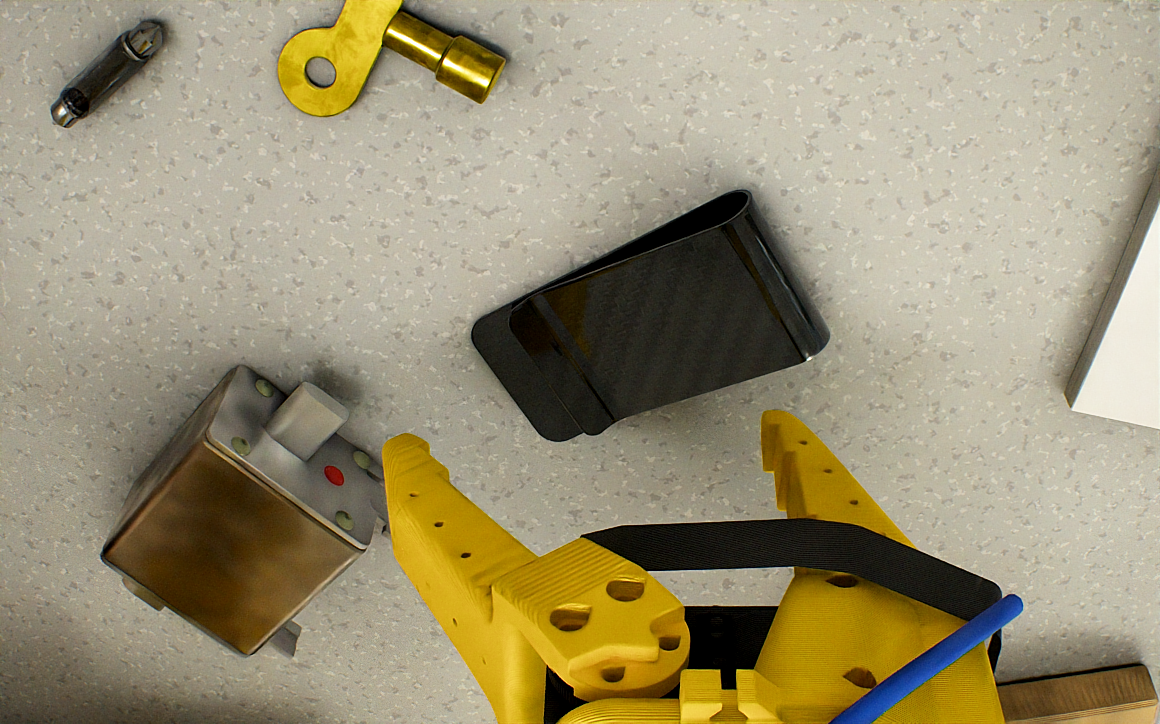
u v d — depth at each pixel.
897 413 0.305
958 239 0.281
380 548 0.330
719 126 0.270
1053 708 0.337
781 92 0.266
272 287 0.293
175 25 0.261
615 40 0.261
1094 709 0.334
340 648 0.349
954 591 0.198
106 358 0.304
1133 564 0.327
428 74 0.266
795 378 0.301
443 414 0.309
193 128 0.273
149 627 0.349
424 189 0.280
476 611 0.209
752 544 0.201
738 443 0.310
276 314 0.296
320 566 0.296
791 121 0.269
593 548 0.203
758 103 0.267
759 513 0.321
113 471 0.321
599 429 0.304
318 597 0.340
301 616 0.344
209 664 0.355
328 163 0.277
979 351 0.295
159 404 0.310
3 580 0.343
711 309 0.280
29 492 0.326
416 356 0.301
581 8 0.258
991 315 0.291
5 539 0.335
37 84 0.268
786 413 0.260
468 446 0.313
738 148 0.273
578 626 0.190
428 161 0.276
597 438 0.311
